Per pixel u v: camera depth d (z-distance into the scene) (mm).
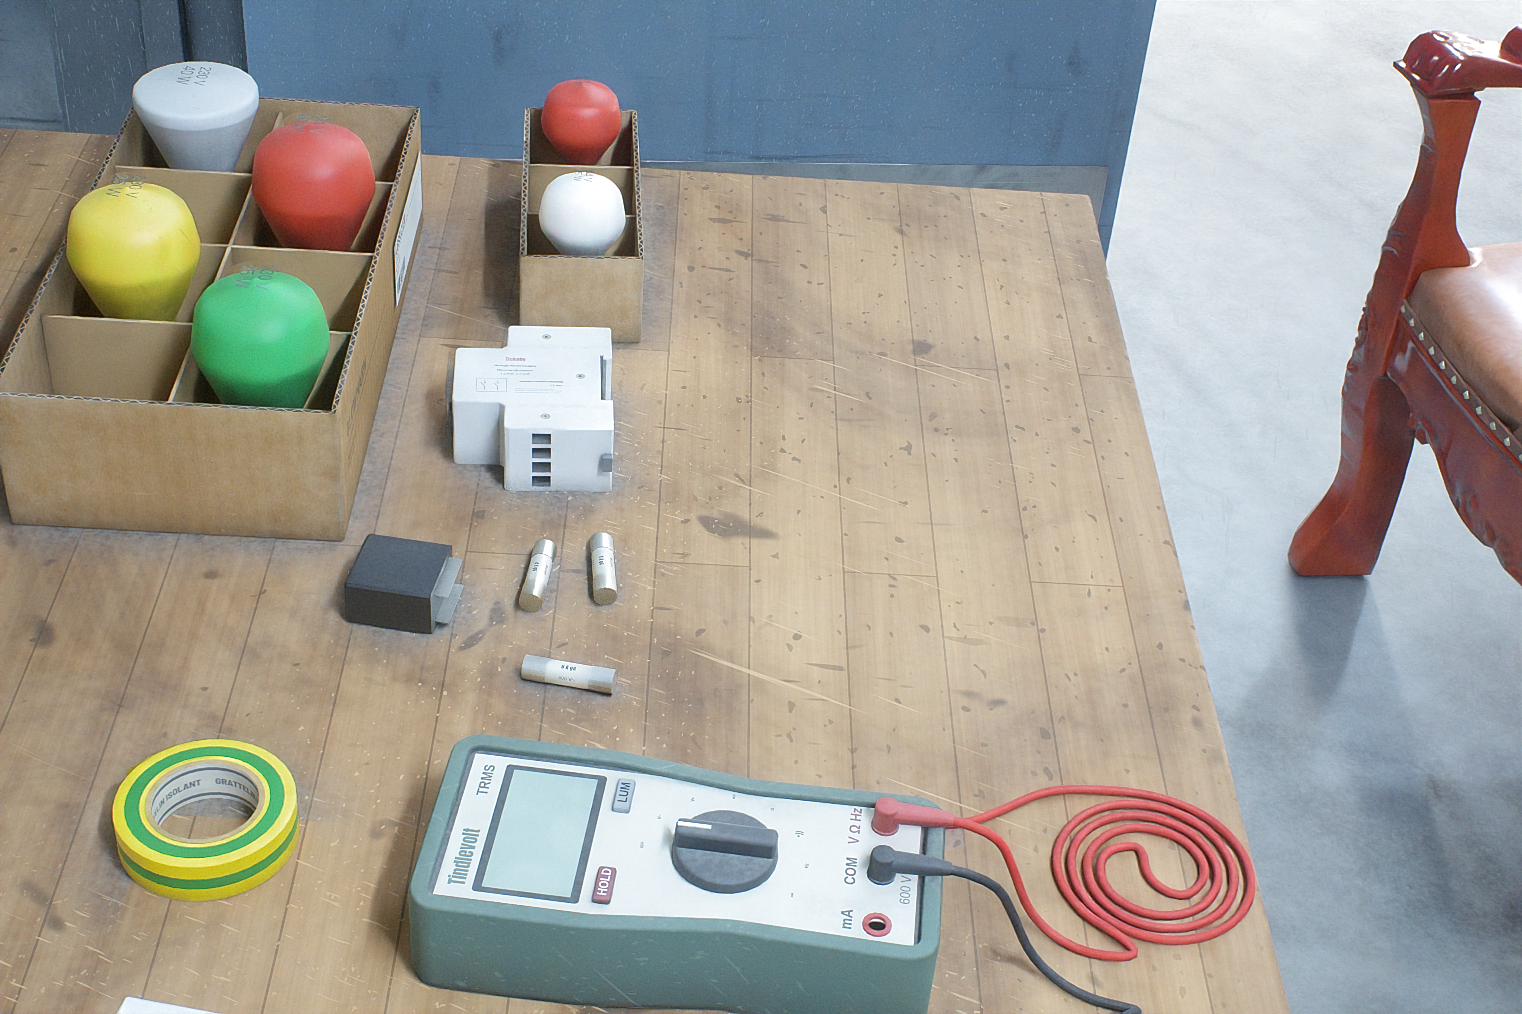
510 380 996
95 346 971
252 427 911
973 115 2495
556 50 2394
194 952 763
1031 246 1198
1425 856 2101
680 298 1130
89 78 2450
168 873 773
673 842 761
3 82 2633
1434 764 2206
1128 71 2480
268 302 905
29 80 2632
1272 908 2032
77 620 898
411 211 1109
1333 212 3126
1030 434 1052
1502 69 2052
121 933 767
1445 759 2213
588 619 920
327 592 923
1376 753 2213
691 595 938
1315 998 1949
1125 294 2904
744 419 1046
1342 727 2241
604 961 739
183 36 2406
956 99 2481
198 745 818
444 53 2384
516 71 2405
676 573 949
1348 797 2159
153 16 2389
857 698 892
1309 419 2694
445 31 2368
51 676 870
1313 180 3200
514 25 2371
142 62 2438
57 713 853
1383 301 2235
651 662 901
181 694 867
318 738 852
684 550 962
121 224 952
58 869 789
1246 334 2844
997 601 948
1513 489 2028
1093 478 1027
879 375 1085
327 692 873
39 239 1133
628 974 743
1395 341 2230
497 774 786
